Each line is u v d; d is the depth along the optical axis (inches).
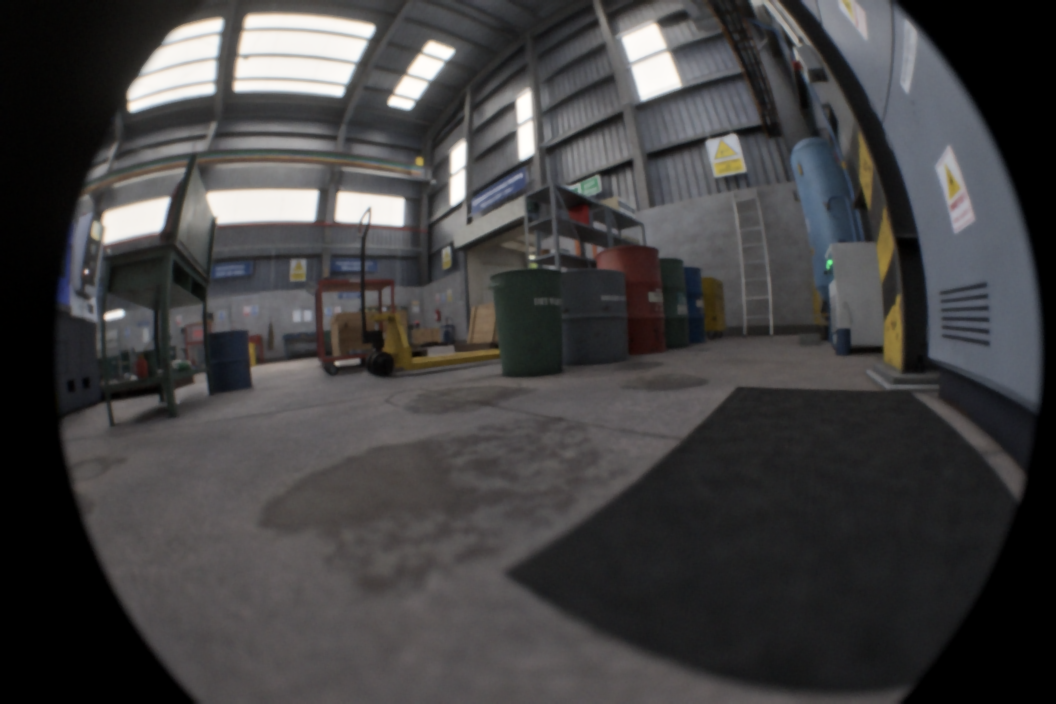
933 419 11.89
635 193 233.12
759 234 156.77
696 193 197.58
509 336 64.37
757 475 14.62
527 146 311.16
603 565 10.09
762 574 7.53
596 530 12.41
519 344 63.70
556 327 66.02
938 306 13.84
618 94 224.39
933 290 14.61
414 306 464.23
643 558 10.05
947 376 13.43
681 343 115.69
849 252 53.43
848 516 8.36
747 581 7.47
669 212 197.23
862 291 52.37
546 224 128.30
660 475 16.97
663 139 205.80
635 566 9.66
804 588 6.01
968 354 8.36
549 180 294.82
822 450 15.15
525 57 295.54
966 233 6.25
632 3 178.22
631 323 96.86
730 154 165.06
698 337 133.25
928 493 6.08
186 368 37.76
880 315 49.11
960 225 6.85
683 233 192.80
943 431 9.49
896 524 5.98
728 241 171.97
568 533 12.48
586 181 253.05
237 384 61.64
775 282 154.60
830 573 6.01
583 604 8.05
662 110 200.59
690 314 132.06
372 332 78.52
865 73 11.52
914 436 11.38
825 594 5.21
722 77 153.79
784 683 2.97
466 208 370.41
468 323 381.48
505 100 330.21
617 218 163.52
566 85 260.85
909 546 4.43
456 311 402.68
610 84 226.16
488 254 546.45
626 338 83.37
